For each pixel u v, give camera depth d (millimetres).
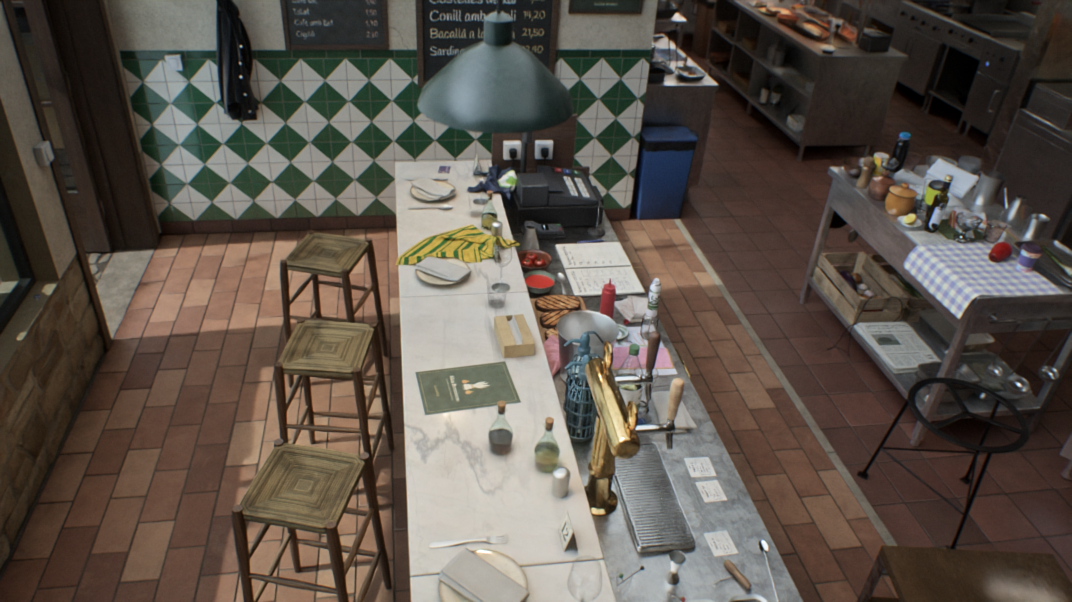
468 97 1490
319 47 4710
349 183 5237
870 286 4595
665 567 2108
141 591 2982
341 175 5198
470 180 3779
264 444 3662
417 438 2295
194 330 4379
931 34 7678
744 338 4520
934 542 3328
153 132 4870
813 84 6582
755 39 7742
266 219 5297
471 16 4735
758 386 4161
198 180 5081
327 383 4045
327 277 4893
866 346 4163
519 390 2494
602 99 5156
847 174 4321
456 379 2524
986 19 7475
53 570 3043
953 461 3741
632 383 2180
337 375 3008
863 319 4297
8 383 3163
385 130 5070
